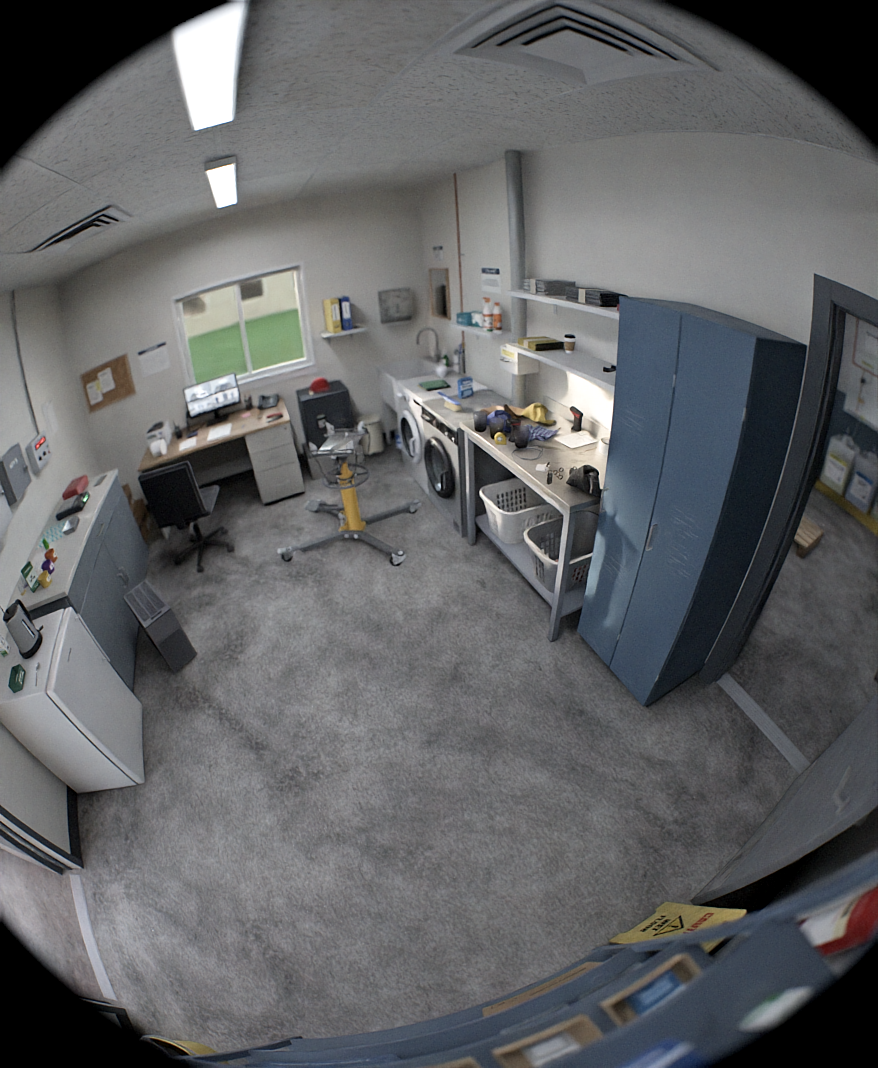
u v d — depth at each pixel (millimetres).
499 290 2846
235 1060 444
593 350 2251
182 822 1544
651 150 1209
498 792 1767
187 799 1656
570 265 2118
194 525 3120
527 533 2490
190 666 2360
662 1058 134
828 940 242
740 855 1182
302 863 1472
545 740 1967
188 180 1375
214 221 2689
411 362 4249
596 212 1743
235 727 2040
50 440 2318
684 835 1445
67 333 2508
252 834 1561
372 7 294
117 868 1212
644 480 1618
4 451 1601
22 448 1855
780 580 2671
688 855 1357
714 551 1419
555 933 1184
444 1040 557
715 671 2022
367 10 306
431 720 2100
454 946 1173
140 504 3466
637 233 1592
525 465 2207
